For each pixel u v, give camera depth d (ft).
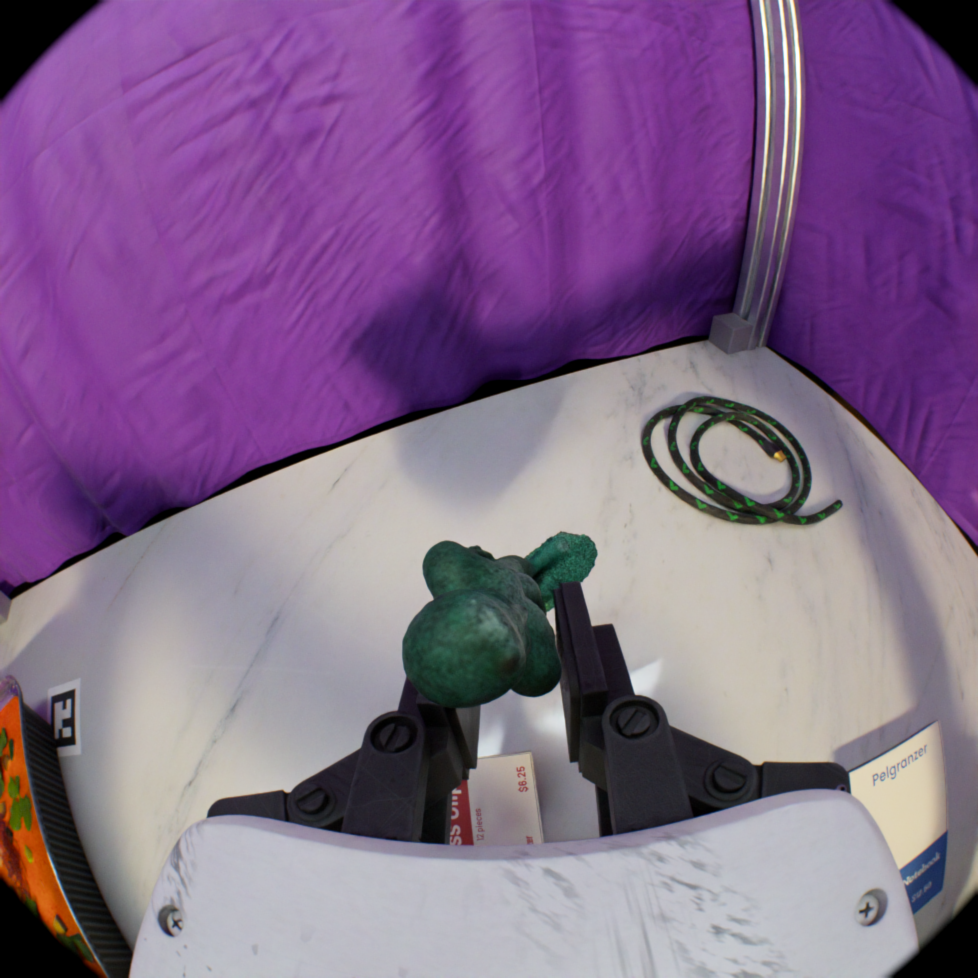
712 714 0.594
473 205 0.880
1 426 0.540
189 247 0.639
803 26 0.338
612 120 0.765
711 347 1.392
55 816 0.280
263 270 0.760
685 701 0.621
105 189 0.407
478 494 0.997
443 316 1.026
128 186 0.447
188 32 0.229
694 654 0.678
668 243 1.111
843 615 0.656
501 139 0.748
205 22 0.229
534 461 1.054
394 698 0.681
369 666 0.727
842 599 0.681
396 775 0.186
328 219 0.758
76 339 0.583
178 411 0.880
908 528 0.754
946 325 0.587
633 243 1.067
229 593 0.853
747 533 0.840
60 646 0.711
